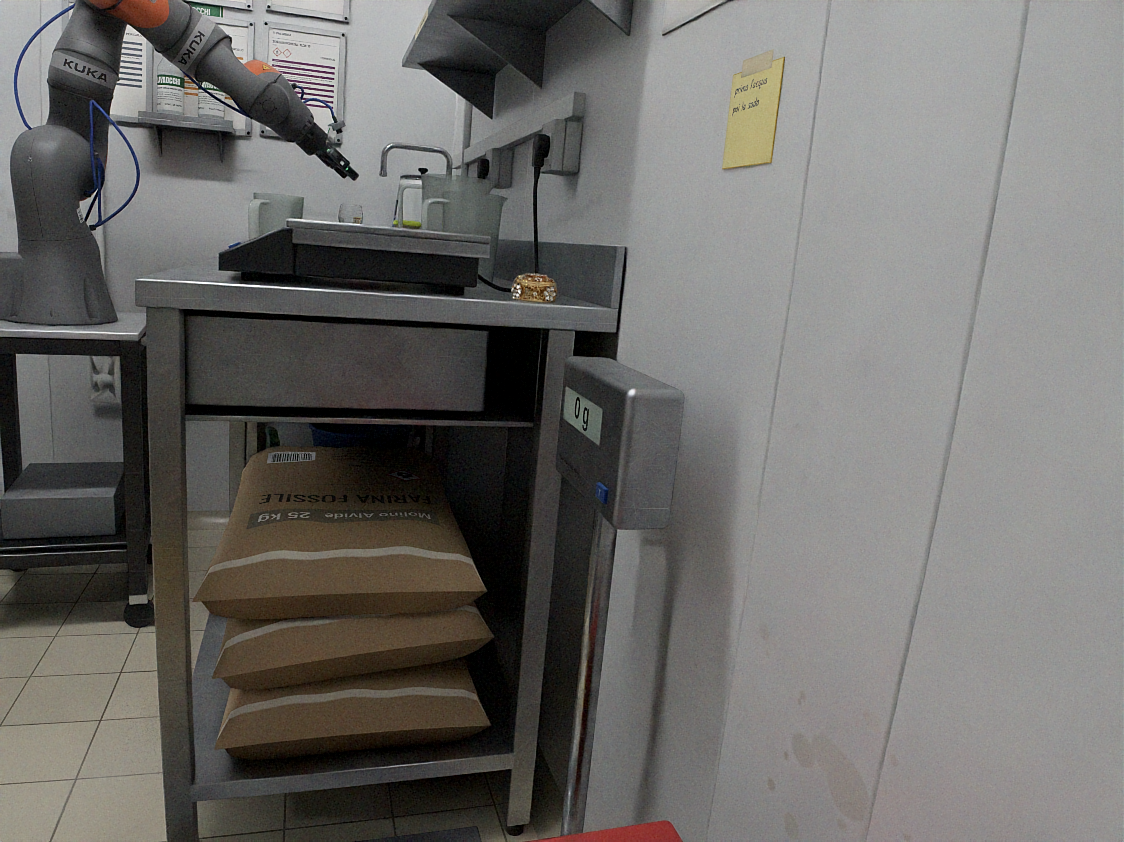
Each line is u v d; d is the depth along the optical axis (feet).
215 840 4.013
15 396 6.448
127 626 6.054
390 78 7.805
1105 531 1.398
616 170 3.798
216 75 5.827
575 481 2.978
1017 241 1.597
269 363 3.478
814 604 2.236
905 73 1.915
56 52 5.363
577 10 4.427
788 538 2.369
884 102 1.989
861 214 2.074
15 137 6.946
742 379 2.645
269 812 4.260
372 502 4.261
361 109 7.792
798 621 2.308
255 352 3.449
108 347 5.506
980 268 1.692
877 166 2.014
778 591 2.412
